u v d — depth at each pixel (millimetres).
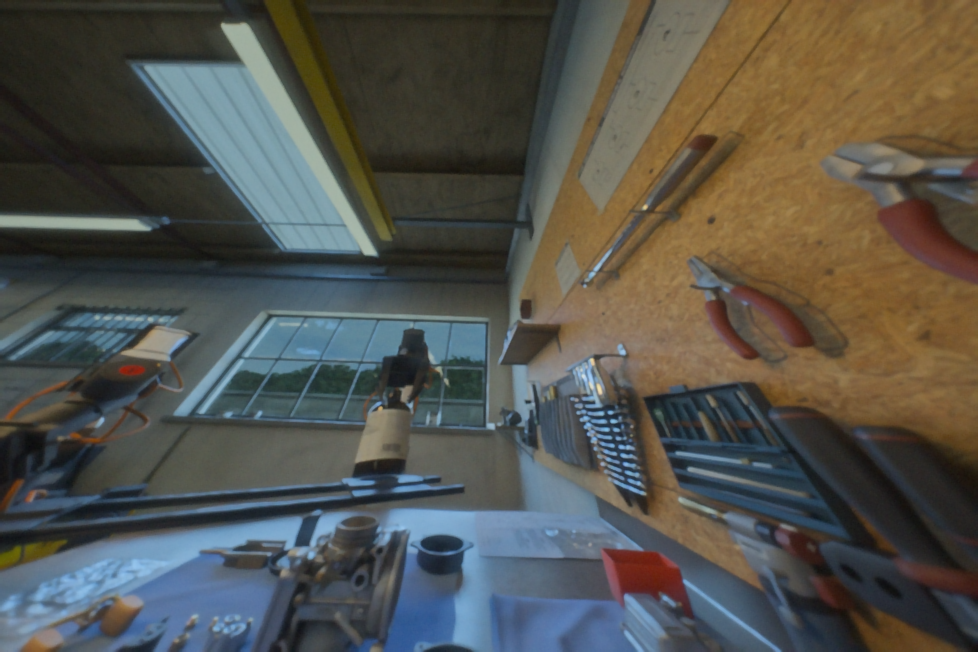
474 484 1524
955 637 124
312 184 2247
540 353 1035
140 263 2977
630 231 399
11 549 957
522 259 1830
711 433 264
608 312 515
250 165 2135
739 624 251
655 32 416
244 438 1687
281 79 1057
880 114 172
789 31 228
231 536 385
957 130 144
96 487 1497
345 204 1617
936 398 145
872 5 179
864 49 182
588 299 613
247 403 1957
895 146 151
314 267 2955
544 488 982
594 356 431
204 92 1736
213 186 2239
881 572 147
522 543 397
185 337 571
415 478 691
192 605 244
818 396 195
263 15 1268
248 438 1687
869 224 174
